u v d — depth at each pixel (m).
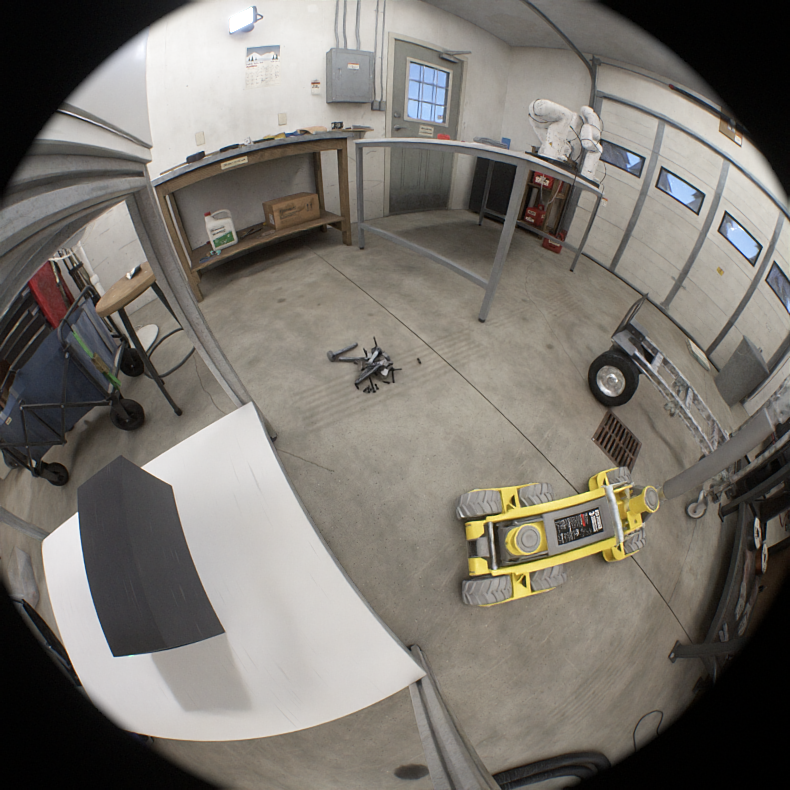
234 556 0.397
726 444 0.230
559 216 2.247
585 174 1.021
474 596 0.464
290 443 0.817
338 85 1.003
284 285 1.437
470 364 1.064
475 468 0.785
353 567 0.593
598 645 0.357
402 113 1.514
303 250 1.781
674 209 1.040
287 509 0.476
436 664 0.413
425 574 0.586
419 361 1.049
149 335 1.125
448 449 0.826
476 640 0.454
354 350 1.091
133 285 0.486
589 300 1.555
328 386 0.969
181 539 0.378
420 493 0.734
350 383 0.981
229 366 0.531
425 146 0.855
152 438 0.768
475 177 2.354
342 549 0.623
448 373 1.028
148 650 0.115
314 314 1.246
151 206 0.210
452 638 0.464
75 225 0.117
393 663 0.292
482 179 2.313
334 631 0.329
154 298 1.467
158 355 1.064
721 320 1.060
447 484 0.752
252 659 0.260
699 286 1.185
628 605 0.419
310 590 0.378
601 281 1.858
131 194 0.168
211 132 0.886
